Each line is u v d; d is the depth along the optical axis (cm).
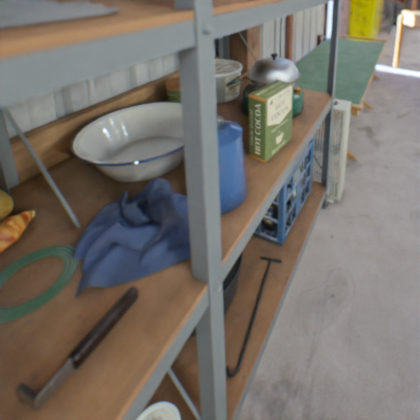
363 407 82.9
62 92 88.8
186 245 60.7
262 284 101.9
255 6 58.6
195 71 44.3
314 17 339.4
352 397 84.8
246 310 94.6
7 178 73.8
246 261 110.4
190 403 65.3
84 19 32.7
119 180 76.9
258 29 160.1
